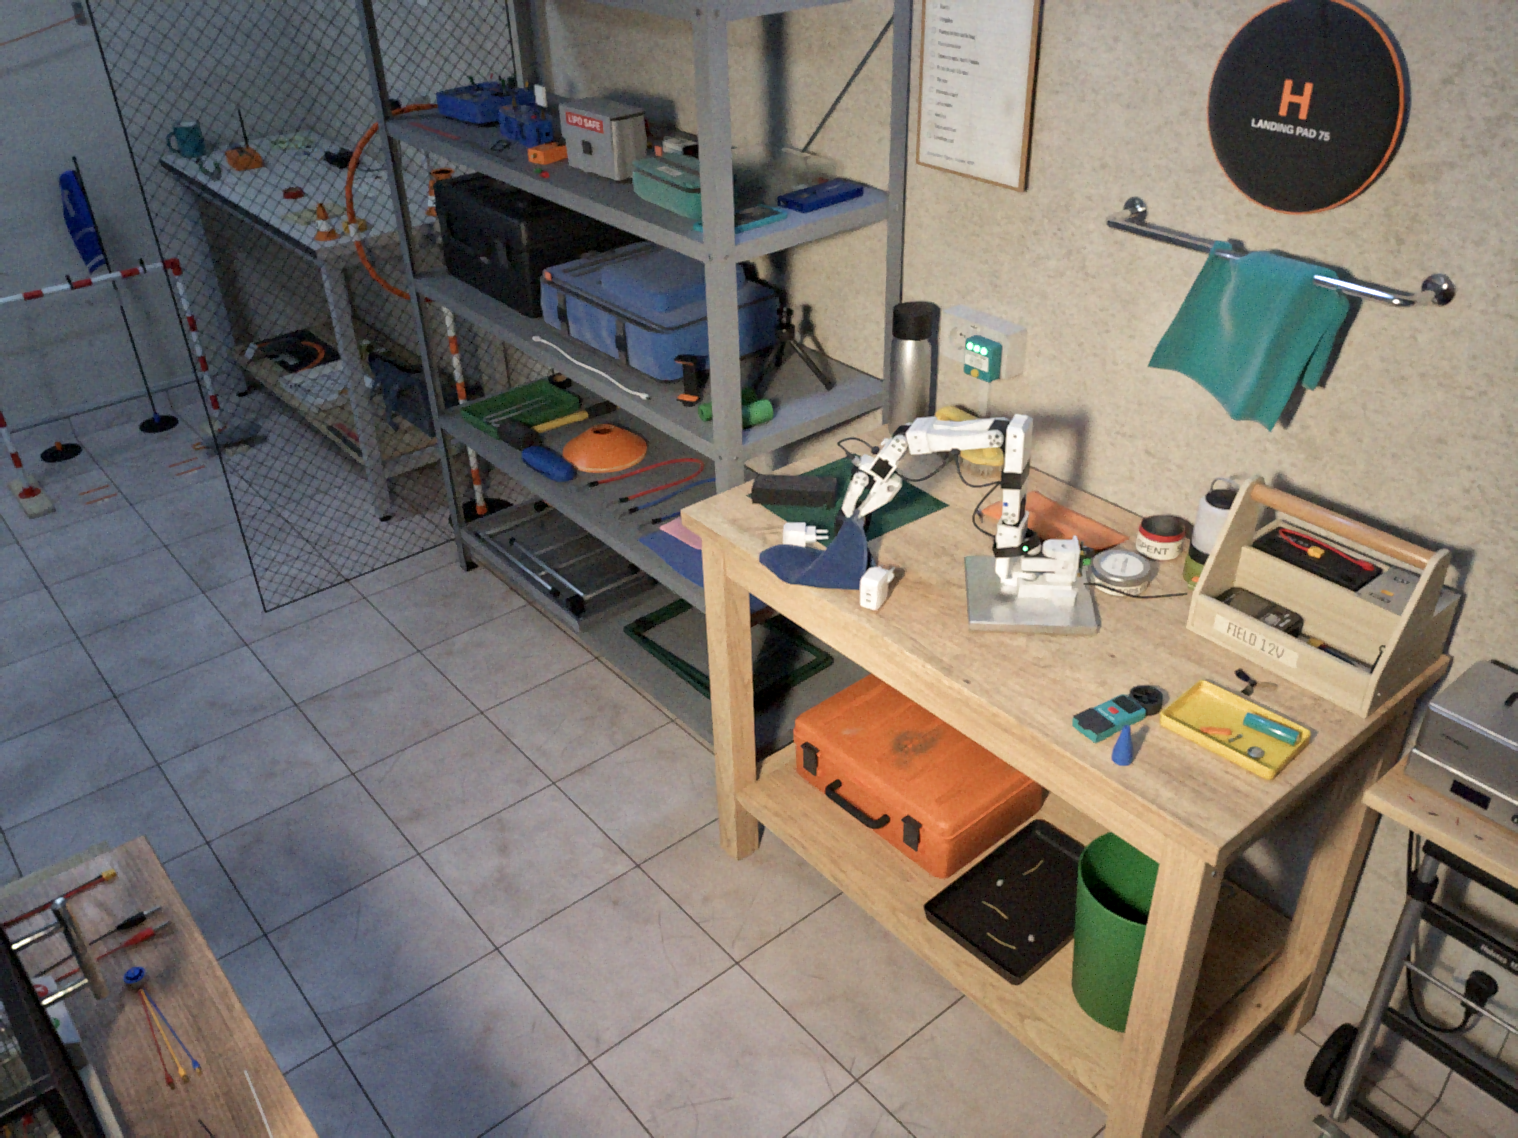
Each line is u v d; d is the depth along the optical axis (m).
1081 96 1.804
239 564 3.363
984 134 1.926
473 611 3.148
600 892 2.352
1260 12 1.523
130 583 3.297
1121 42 1.723
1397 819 1.540
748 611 2.126
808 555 1.886
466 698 2.853
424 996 2.163
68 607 3.208
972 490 2.061
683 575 2.434
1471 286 1.484
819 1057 2.041
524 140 2.470
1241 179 1.612
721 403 2.061
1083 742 1.530
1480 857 1.470
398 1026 2.112
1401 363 1.583
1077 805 1.578
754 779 2.333
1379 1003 1.761
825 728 2.257
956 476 2.103
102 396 4.052
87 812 2.569
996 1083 1.993
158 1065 1.063
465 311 2.718
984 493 2.052
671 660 2.721
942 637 1.720
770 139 2.367
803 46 2.208
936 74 1.956
